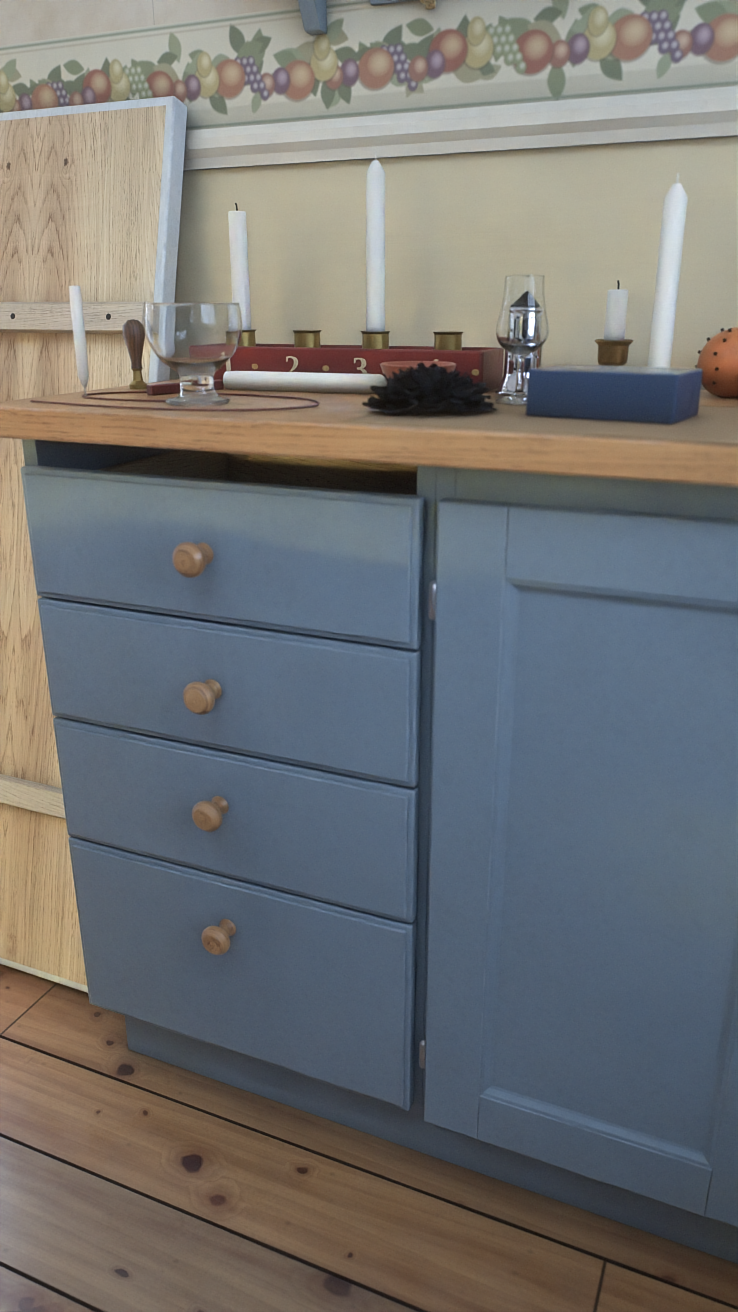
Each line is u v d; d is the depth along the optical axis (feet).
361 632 2.904
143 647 3.266
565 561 2.580
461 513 2.653
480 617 2.731
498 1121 3.319
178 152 4.018
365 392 3.441
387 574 2.805
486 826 2.949
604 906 2.901
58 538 3.260
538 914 3.005
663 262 3.024
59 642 3.413
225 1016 3.700
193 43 3.989
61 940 4.551
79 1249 3.329
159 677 3.280
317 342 3.770
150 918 3.690
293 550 2.906
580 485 2.564
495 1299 3.159
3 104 4.433
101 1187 3.561
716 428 2.500
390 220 3.901
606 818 2.803
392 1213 3.457
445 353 3.450
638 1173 3.149
